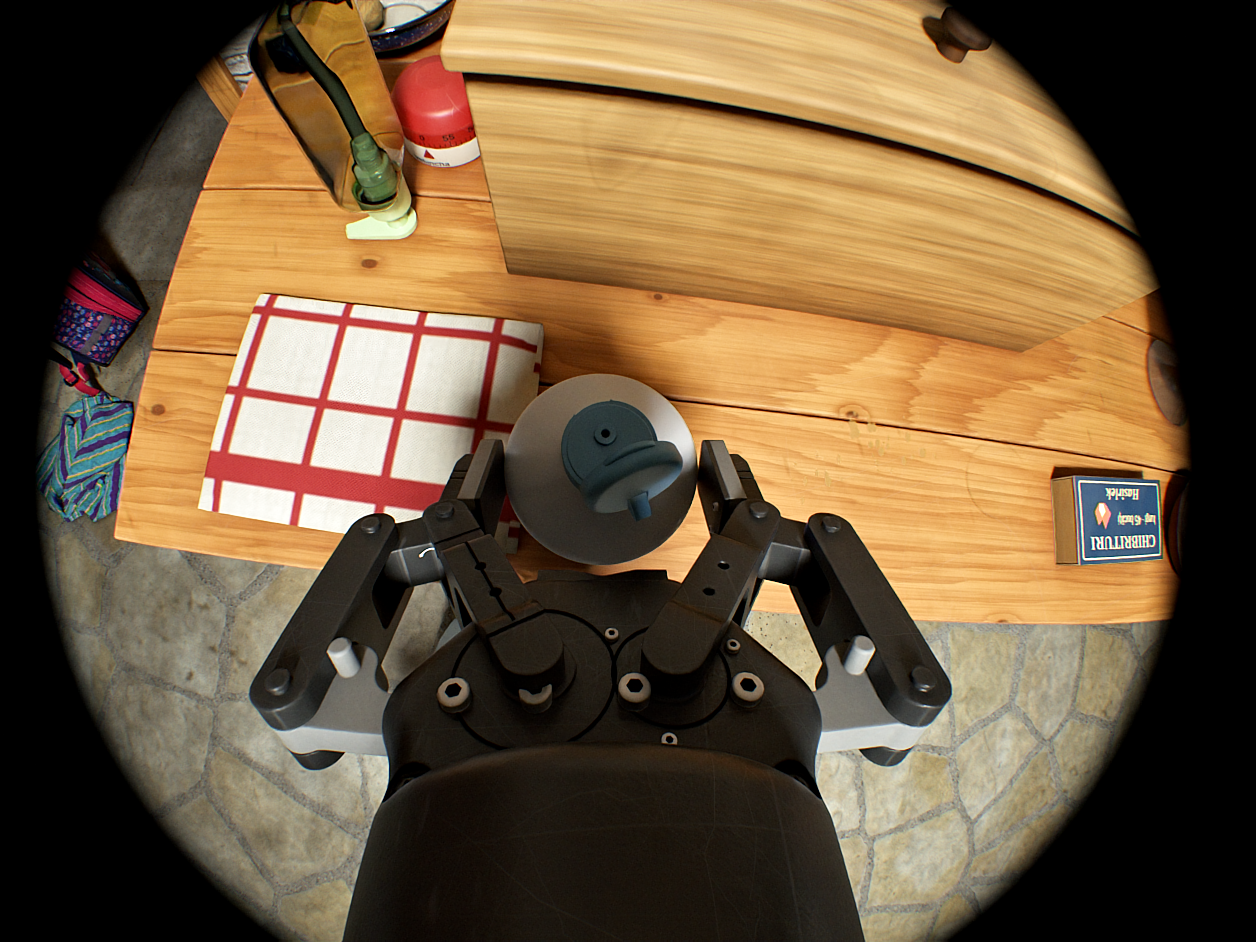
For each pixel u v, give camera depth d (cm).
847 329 35.2
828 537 12.8
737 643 10.0
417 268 33.4
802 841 5.5
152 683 95.1
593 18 16.3
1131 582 34.6
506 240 29.6
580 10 16.3
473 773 5.8
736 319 34.6
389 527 12.9
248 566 100.6
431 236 33.8
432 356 31.6
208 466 29.3
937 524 33.8
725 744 8.4
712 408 33.6
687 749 6.0
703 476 17.3
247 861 91.3
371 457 30.1
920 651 9.8
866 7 17.6
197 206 32.8
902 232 24.8
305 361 31.0
